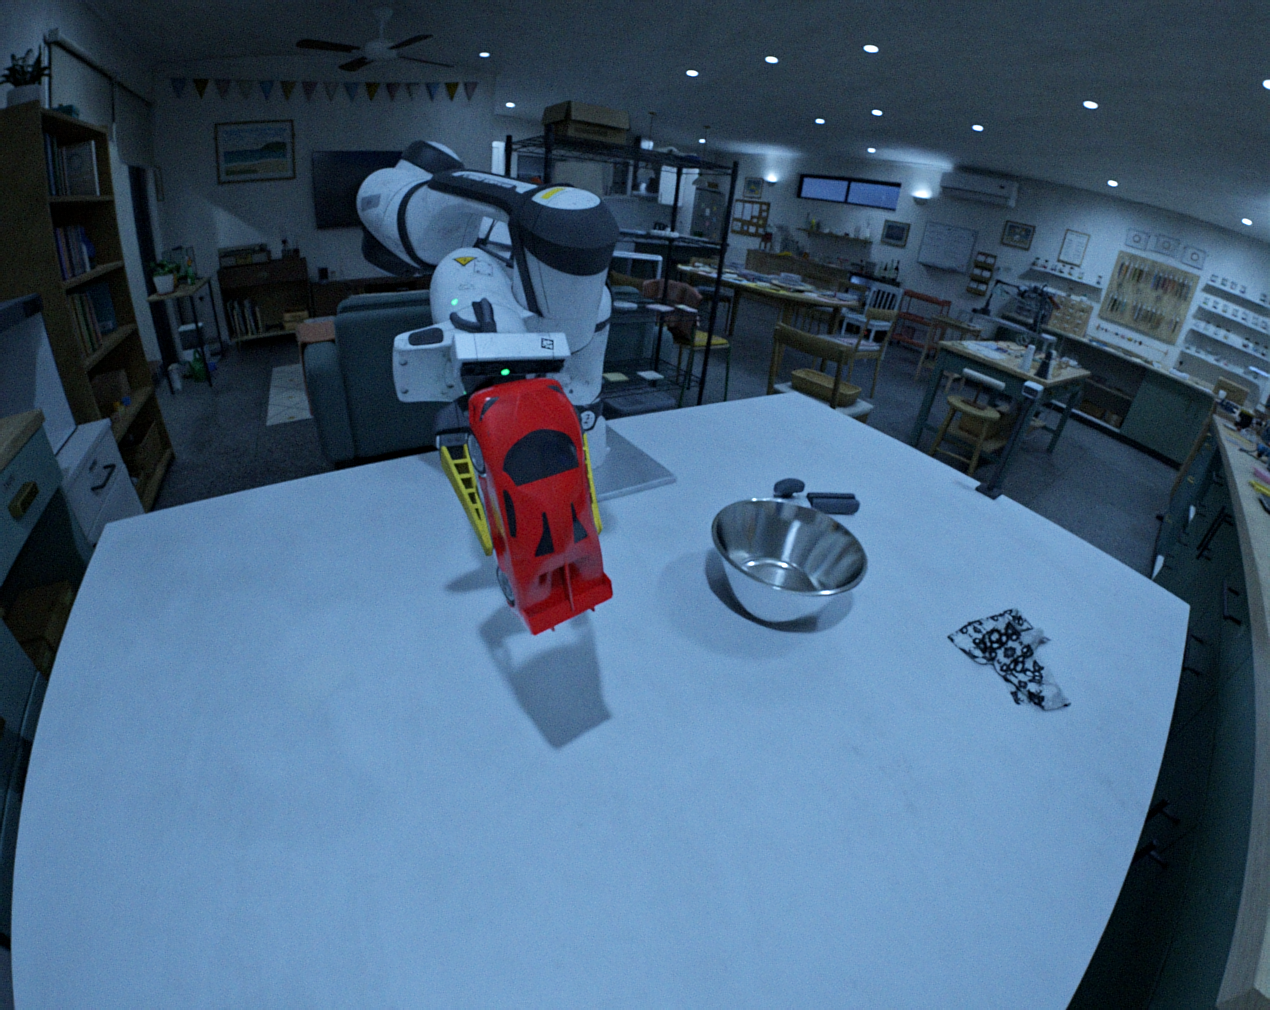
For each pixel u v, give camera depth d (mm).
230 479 2093
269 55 2936
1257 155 1610
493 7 2534
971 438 3014
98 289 1546
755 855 429
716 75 3802
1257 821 256
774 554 839
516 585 331
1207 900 281
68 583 812
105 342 1523
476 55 3575
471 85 4052
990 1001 293
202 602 601
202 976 248
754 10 2341
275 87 3144
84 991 188
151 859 313
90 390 1295
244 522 769
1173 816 457
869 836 447
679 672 625
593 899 382
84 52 1254
